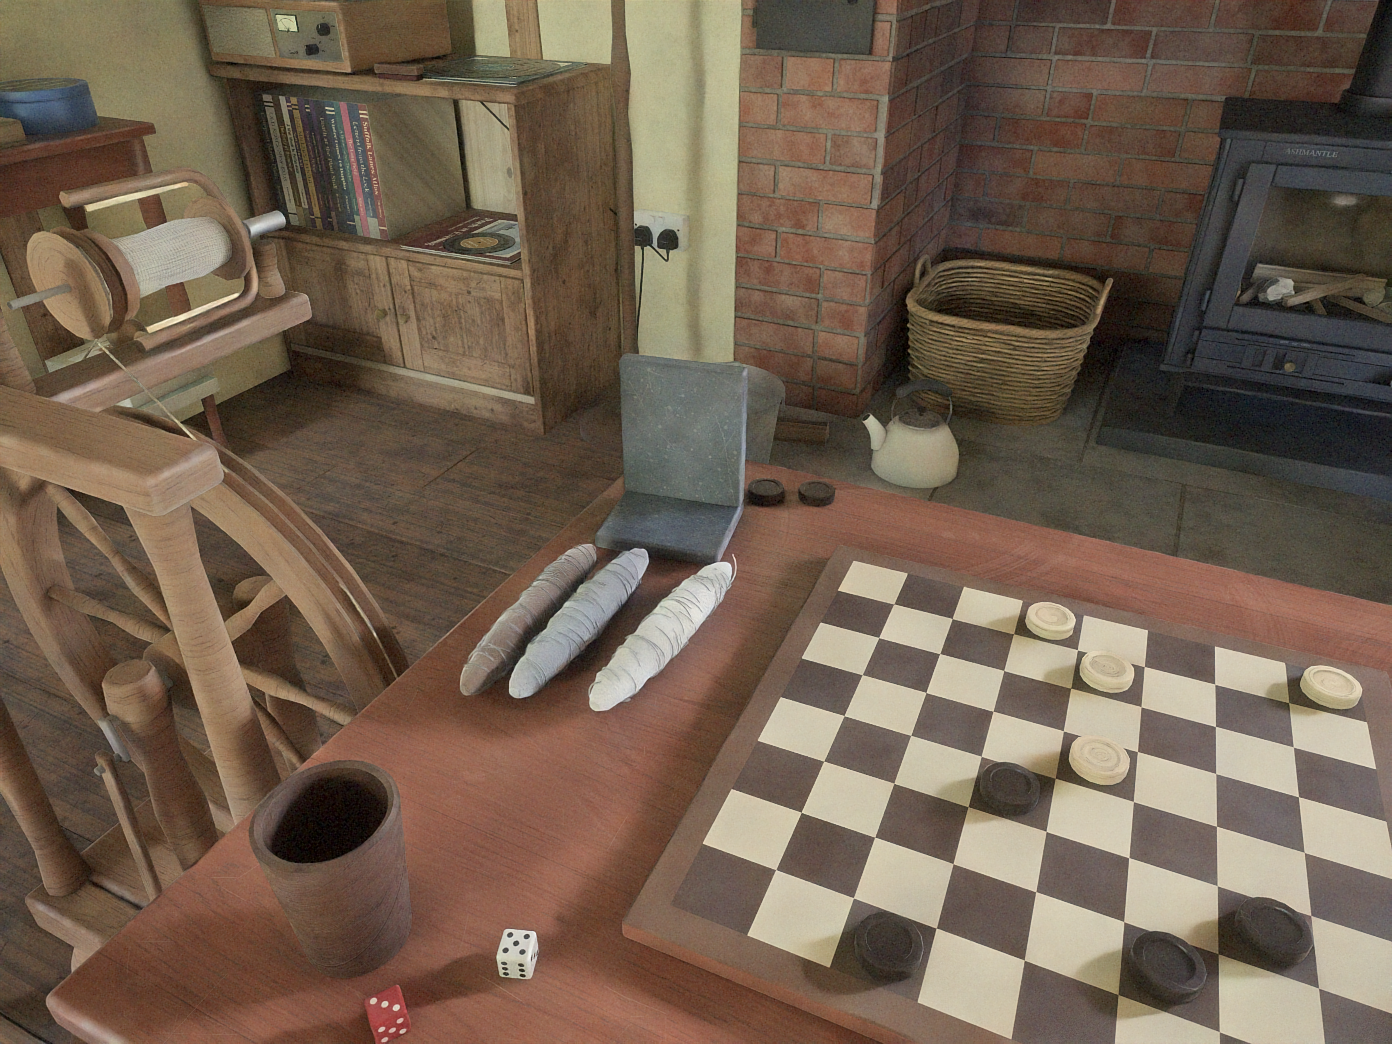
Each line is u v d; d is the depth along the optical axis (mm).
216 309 728
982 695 607
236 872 513
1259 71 2463
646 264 2586
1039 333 2304
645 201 2499
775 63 2184
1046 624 651
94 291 632
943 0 2341
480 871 512
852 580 709
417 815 544
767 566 746
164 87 2279
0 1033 1165
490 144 2575
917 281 2557
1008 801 524
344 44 2124
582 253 2415
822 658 637
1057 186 2787
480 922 487
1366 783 546
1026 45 2654
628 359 755
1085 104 2662
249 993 456
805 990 443
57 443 533
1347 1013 435
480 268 2289
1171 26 2496
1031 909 478
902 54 2142
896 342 2712
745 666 648
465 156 2628
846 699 604
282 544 664
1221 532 2059
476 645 668
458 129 2597
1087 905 480
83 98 1860
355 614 685
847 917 475
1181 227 2701
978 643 649
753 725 585
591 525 796
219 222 721
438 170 2540
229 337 737
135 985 460
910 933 457
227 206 716
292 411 2573
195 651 588
